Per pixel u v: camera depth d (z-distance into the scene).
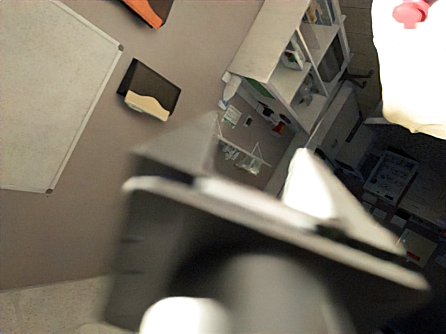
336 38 2.202
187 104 1.807
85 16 1.161
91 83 1.292
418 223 4.534
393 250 0.103
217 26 1.696
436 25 0.531
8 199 1.267
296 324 0.059
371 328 0.093
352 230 0.104
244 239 0.077
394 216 4.682
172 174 0.087
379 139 4.570
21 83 1.095
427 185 4.176
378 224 4.868
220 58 1.836
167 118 1.738
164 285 0.087
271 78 2.216
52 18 1.073
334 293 0.086
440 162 1.758
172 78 1.627
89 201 1.594
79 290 1.721
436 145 1.530
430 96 0.838
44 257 1.544
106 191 1.649
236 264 0.072
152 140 0.100
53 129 1.261
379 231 0.113
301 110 2.668
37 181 1.315
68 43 1.151
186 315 0.063
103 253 1.863
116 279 0.089
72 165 1.419
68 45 1.154
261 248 0.078
